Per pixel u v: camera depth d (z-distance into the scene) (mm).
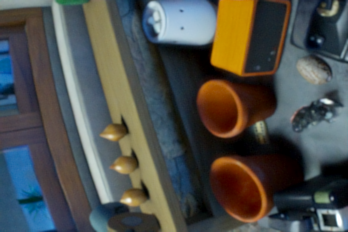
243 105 418
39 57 719
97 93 603
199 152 577
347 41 232
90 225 665
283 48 438
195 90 610
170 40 514
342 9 222
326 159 410
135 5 707
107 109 603
